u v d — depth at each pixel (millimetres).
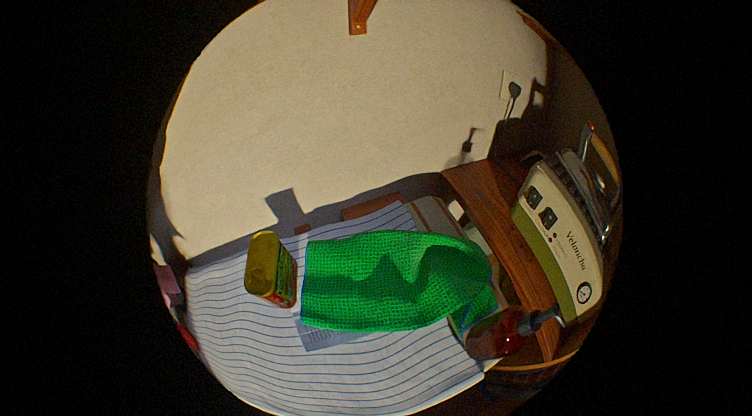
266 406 89
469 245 304
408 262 292
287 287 242
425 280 276
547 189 233
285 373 175
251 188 291
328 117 269
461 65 264
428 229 351
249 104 189
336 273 297
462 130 394
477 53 244
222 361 134
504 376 372
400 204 385
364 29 161
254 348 192
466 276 286
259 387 130
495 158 506
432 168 451
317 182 353
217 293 245
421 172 447
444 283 252
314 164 322
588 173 168
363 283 286
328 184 367
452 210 647
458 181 441
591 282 119
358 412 137
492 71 285
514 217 335
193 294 219
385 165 390
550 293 242
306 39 157
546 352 157
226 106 166
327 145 306
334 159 332
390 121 318
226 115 176
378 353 217
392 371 197
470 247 295
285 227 399
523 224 312
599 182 141
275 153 271
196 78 80
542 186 243
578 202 192
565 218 200
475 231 594
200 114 139
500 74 294
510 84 307
